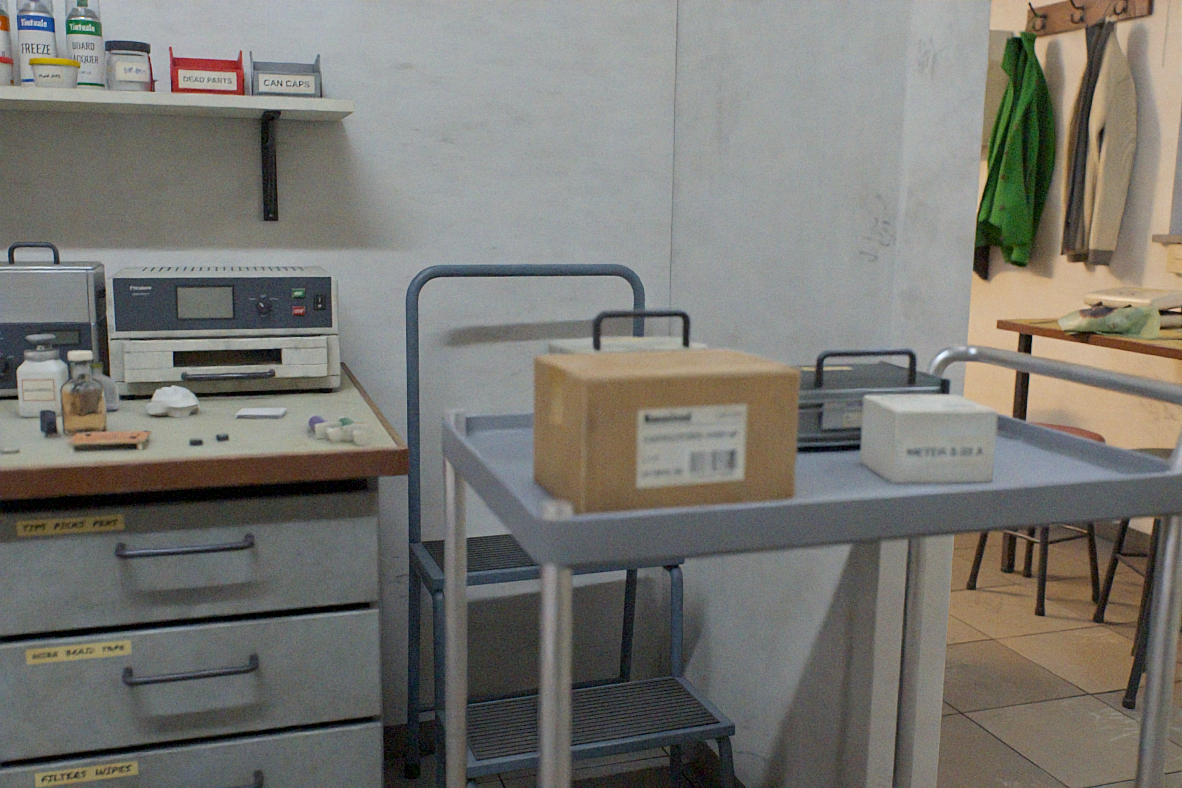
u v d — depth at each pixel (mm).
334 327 1694
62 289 1608
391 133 2008
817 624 1710
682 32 2117
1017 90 3882
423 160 2033
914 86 1440
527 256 2121
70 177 1862
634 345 1171
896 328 1490
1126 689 2480
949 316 1513
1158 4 3445
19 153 1834
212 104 1689
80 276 1612
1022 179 3892
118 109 1770
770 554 1851
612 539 878
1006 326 3271
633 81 2129
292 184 1971
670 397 947
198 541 1320
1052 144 3874
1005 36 4069
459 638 1290
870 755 1591
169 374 1618
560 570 871
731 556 1997
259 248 1972
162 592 1316
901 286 1482
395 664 2173
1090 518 1020
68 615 1289
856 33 1544
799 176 1711
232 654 1353
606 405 929
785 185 1754
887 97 1478
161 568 1312
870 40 1511
